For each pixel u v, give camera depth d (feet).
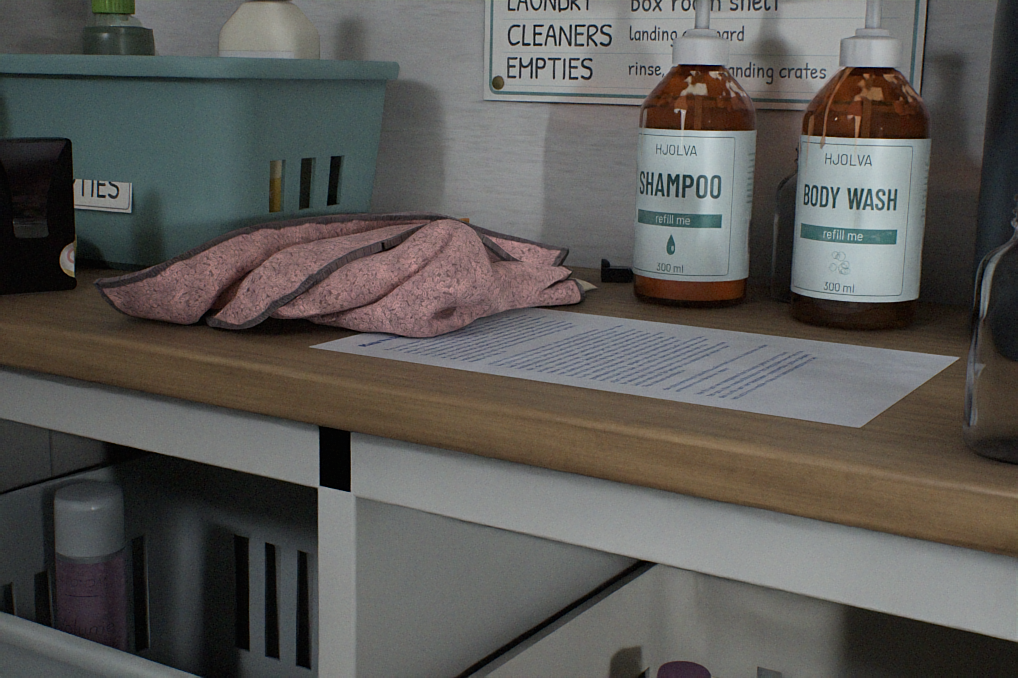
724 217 2.538
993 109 2.263
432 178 3.299
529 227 3.177
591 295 2.703
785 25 2.779
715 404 1.822
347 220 2.530
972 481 1.503
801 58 2.772
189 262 2.257
